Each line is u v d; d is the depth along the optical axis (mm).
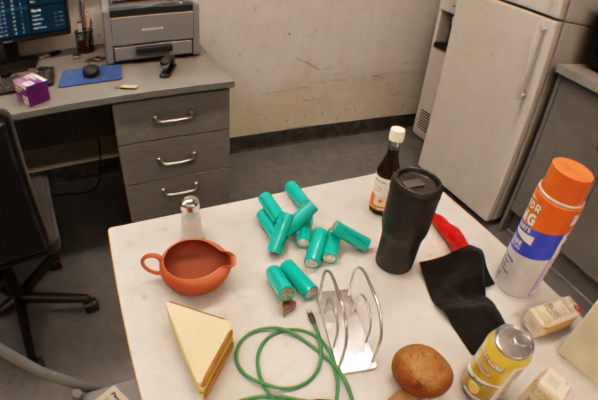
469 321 607
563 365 549
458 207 876
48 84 1283
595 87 1357
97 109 1741
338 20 2222
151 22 1443
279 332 579
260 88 2265
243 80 2192
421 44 2567
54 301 1325
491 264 733
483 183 1974
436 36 2424
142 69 1451
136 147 1394
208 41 1980
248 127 2377
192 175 1564
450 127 2106
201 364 478
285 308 603
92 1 1618
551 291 682
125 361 1267
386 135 2787
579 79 1413
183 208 674
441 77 2083
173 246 652
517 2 1549
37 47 1611
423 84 2625
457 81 1988
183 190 1584
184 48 1560
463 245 717
